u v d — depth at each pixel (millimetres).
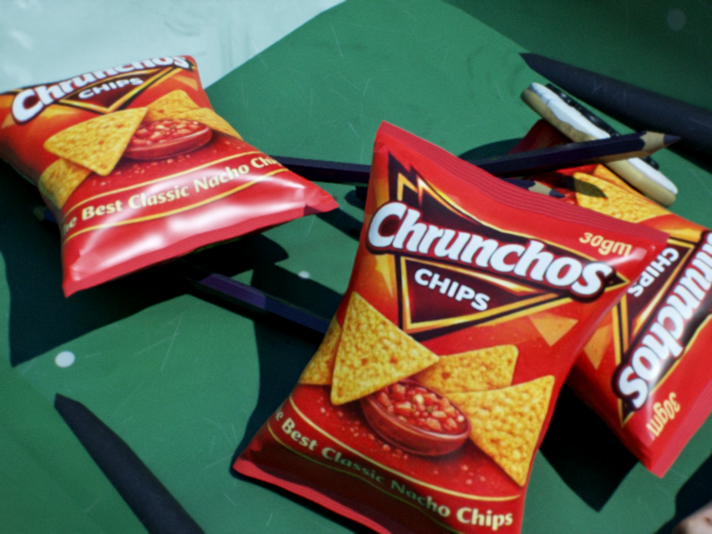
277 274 685
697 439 616
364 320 574
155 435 627
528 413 557
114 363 654
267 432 594
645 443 569
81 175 639
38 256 698
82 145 653
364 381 567
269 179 652
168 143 651
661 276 599
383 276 573
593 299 554
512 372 554
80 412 634
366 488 582
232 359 653
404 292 566
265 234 702
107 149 647
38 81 741
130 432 629
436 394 555
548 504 598
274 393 640
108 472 606
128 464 608
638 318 588
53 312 675
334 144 742
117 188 630
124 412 636
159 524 580
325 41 795
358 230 702
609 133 675
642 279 598
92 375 650
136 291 681
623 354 582
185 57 744
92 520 566
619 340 585
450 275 560
